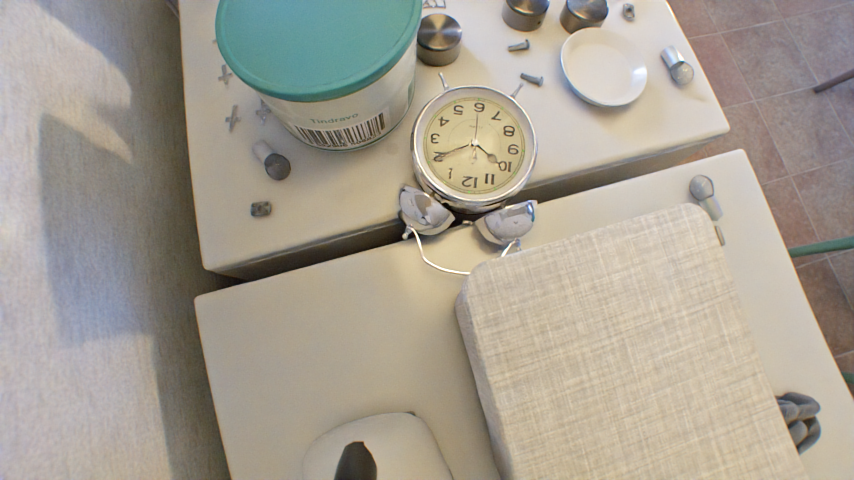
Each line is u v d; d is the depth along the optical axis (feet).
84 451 0.819
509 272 0.670
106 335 0.979
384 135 1.219
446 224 1.074
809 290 3.921
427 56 1.255
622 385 0.631
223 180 1.216
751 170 1.238
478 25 1.337
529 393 0.629
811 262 3.991
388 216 1.198
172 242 1.440
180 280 1.430
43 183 0.895
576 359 0.641
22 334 0.757
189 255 1.546
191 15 1.352
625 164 1.331
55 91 0.997
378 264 1.165
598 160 1.239
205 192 1.207
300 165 1.226
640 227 0.687
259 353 1.109
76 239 0.959
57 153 0.958
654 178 1.227
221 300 1.139
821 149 4.276
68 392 0.821
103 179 1.117
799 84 4.460
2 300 0.737
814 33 4.622
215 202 1.201
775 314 1.137
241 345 1.113
